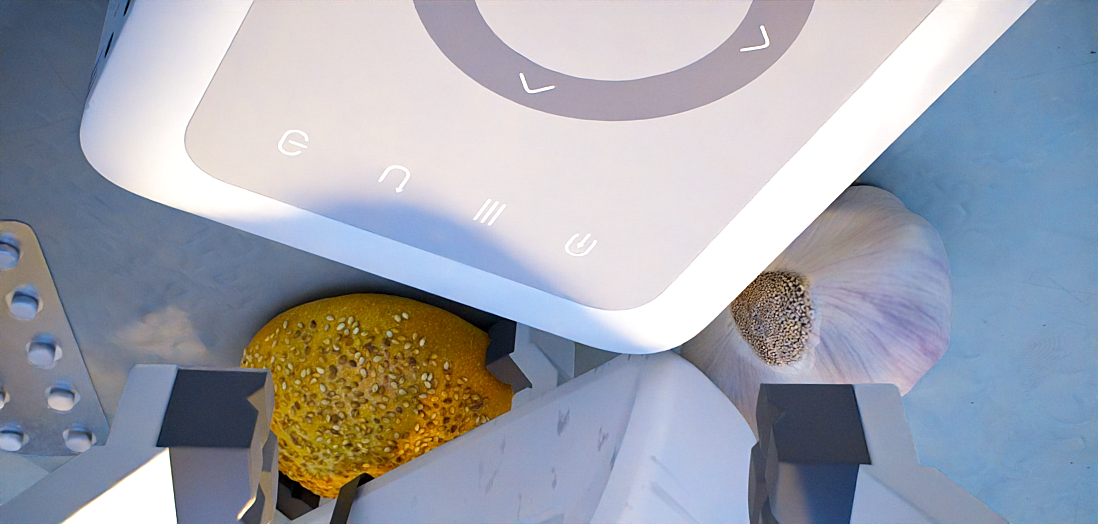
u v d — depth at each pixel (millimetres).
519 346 448
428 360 448
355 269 452
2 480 539
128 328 473
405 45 302
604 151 324
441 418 454
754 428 420
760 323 405
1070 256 445
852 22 297
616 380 398
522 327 452
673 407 383
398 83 310
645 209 337
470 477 412
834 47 302
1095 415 504
